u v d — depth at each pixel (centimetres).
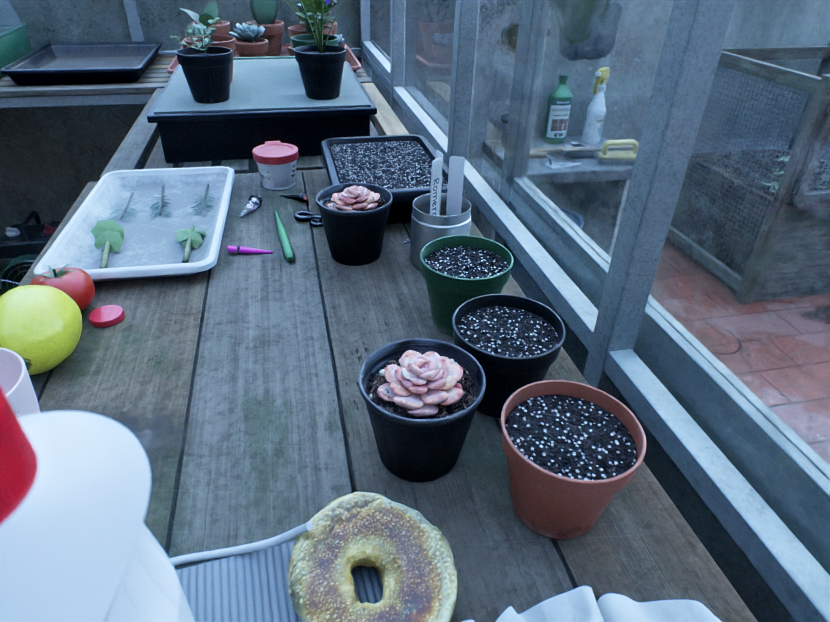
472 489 41.6
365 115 99.5
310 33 114.9
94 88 139.9
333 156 86.2
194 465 43.0
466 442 45.5
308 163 98.3
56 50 168.6
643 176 47.2
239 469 42.8
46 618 11.6
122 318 58.4
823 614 34.5
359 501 36.2
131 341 55.6
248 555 36.4
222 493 40.9
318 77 96.9
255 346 55.3
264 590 34.5
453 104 96.8
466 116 97.7
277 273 67.0
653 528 39.2
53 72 138.4
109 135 194.1
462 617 33.9
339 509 35.8
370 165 83.1
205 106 94.7
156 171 87.3
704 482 43.8
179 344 55.3
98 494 13.2
